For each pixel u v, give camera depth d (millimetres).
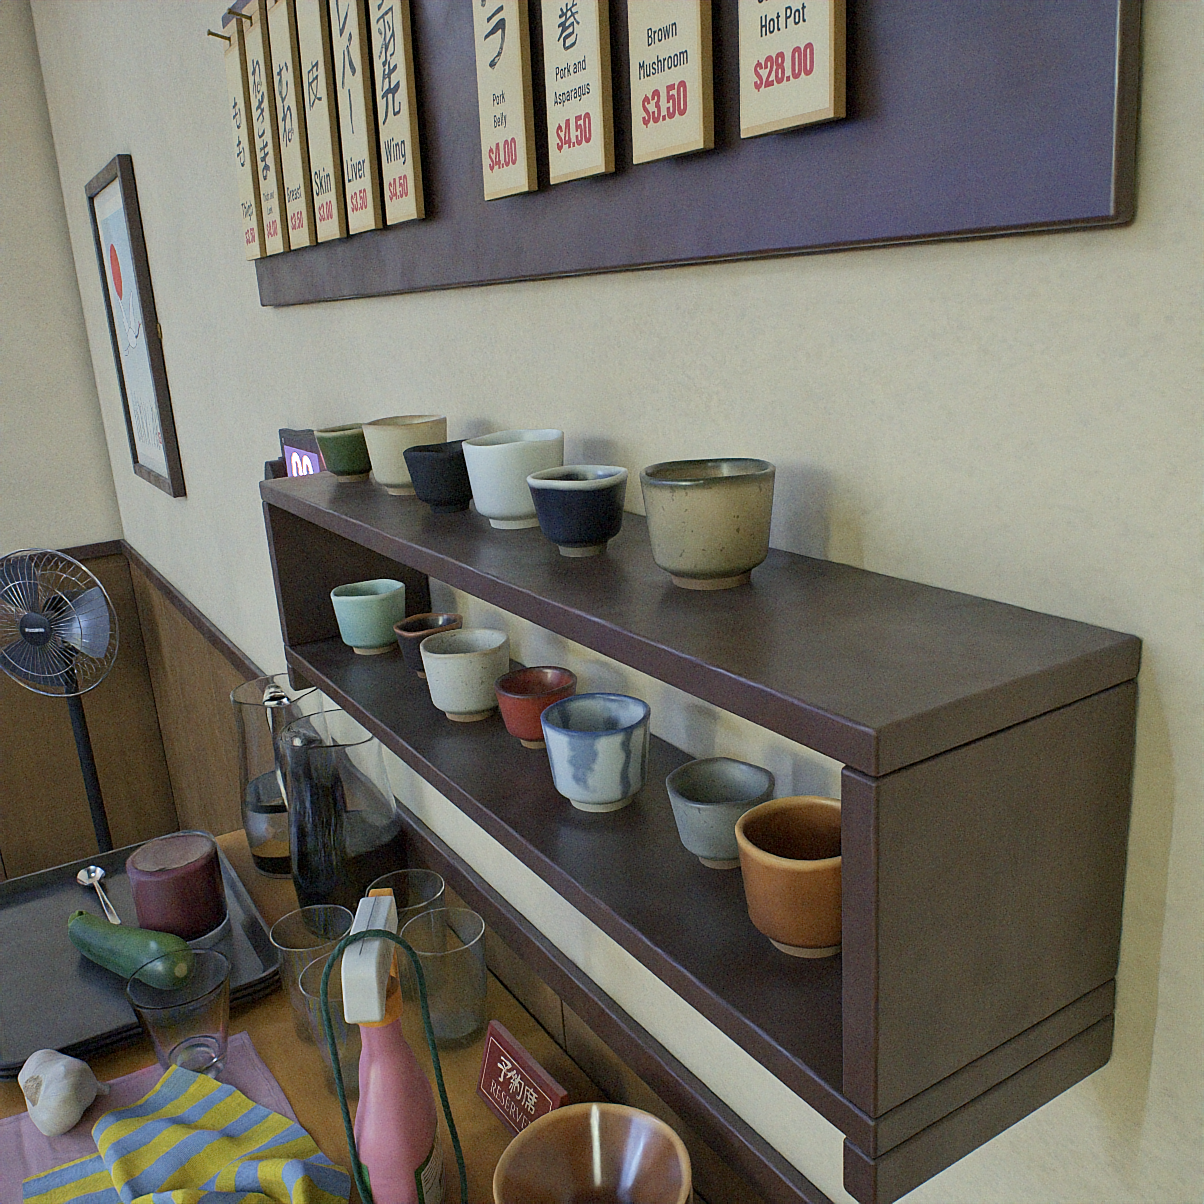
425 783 1102
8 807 2739
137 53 1580
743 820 465
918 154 413
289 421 1264
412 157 769
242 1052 945
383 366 973
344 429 882
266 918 1158
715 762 549
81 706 2586
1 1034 961
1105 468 388
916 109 409
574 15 565
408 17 748
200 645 2089
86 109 2043
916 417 459
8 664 2528
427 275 820
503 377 777
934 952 359
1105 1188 451
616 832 570
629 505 667
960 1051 378
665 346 602
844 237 454
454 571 576
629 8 524
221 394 1531
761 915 450
